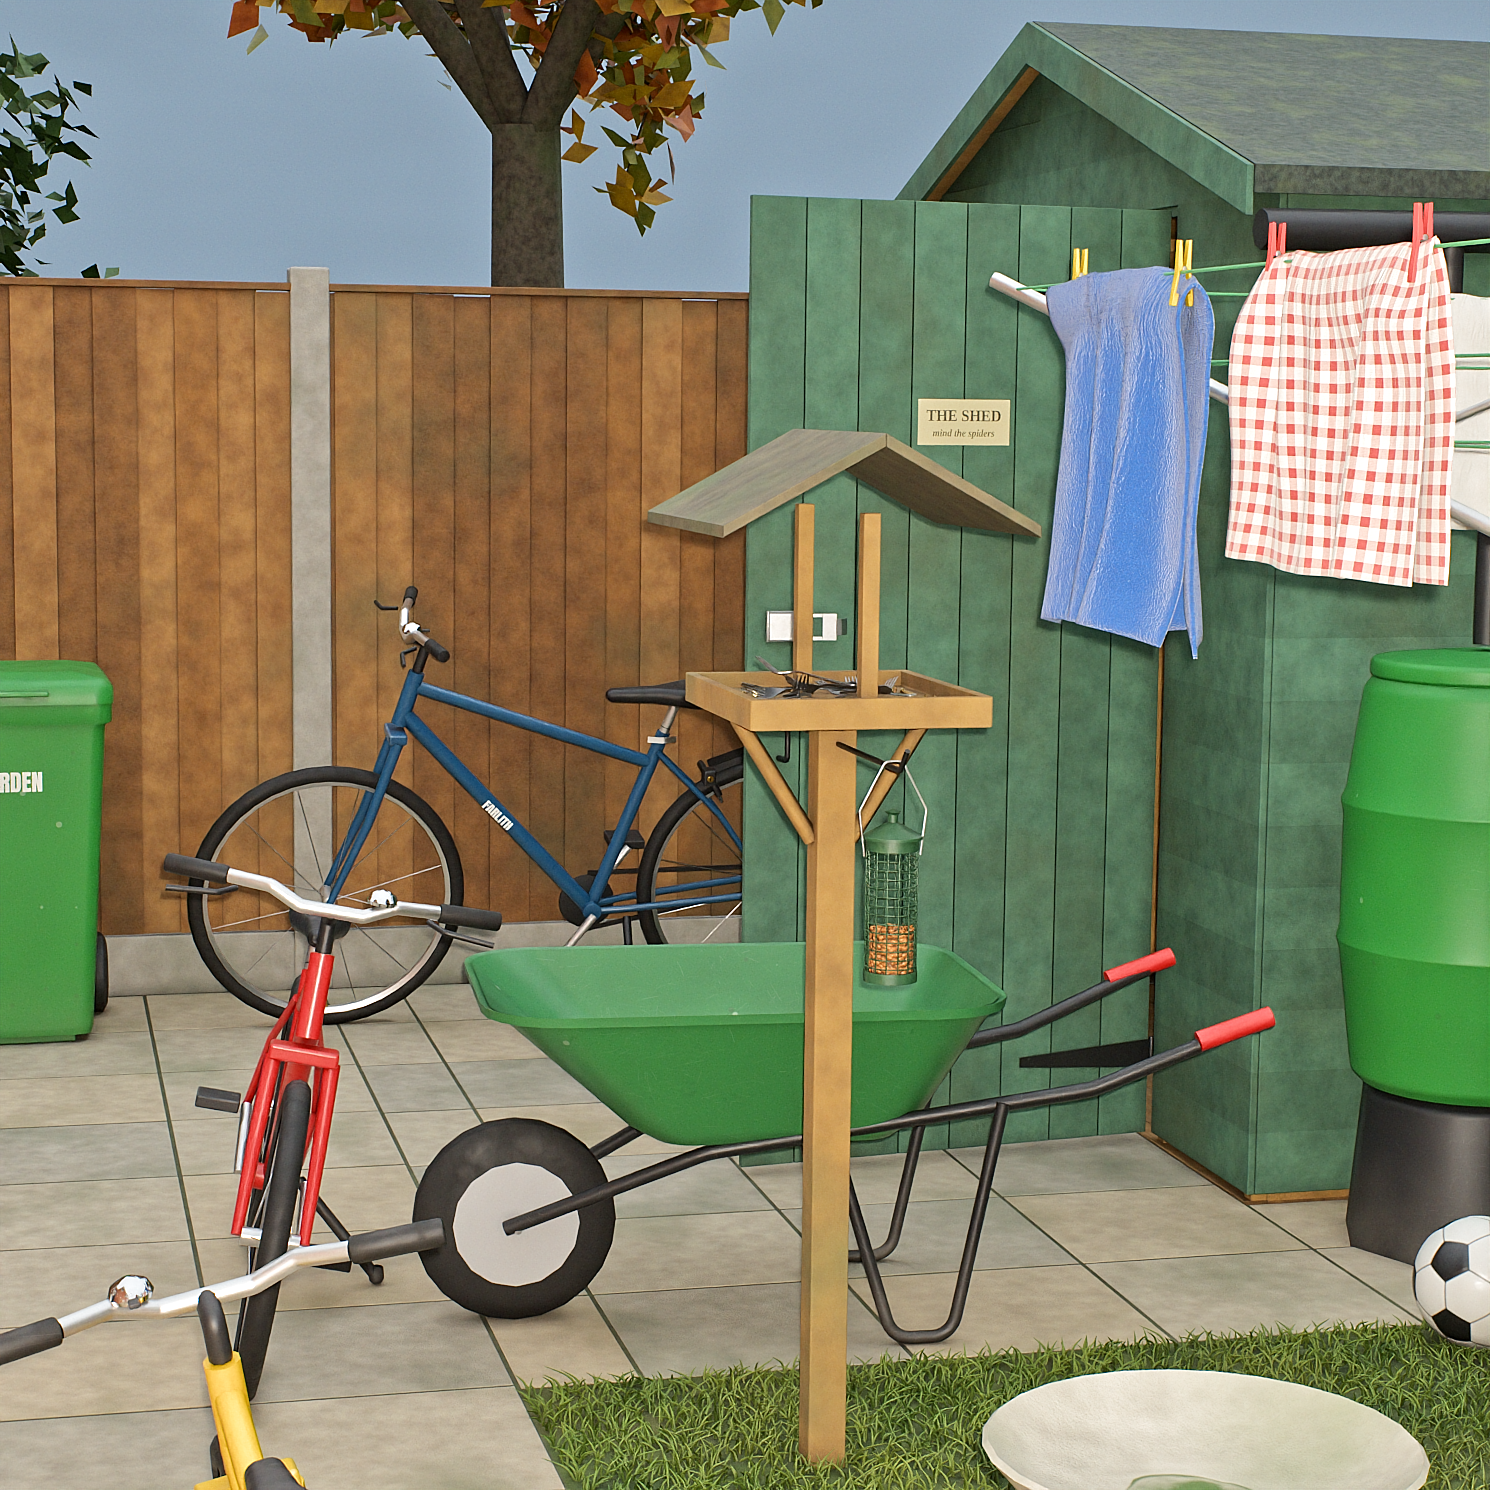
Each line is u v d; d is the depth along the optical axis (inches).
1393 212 210.03
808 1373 164.99
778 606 223.31
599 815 302.92
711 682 161.53
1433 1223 205.15
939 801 230.12
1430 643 219.62
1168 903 235.67
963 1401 177.26
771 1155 228.43
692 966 202.67
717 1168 230.01
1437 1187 205.03
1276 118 224.03
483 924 181.91
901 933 150.24
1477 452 155.72
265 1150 198.85
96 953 281.96
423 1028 279.93
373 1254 120.57
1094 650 233.52
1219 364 146.11
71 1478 162.76
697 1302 195.86
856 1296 197.77
